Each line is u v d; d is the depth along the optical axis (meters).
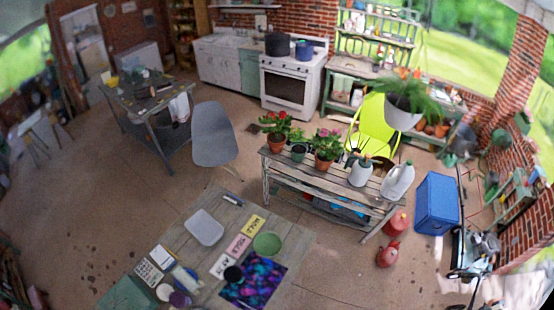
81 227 1.384
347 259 1.376
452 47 8.716
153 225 1.623
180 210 1.803
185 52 4.280
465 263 0.880
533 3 0.646
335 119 2.925
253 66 3.054
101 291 0.889
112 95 1.967
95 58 4.927
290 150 1.323
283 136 1.424
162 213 1.750
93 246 1.255
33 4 1.396
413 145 2.442
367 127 2.164
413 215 1.612
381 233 1.529
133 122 2.513
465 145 1.891
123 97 1.914
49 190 1.628
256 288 0.696
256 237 0.869
